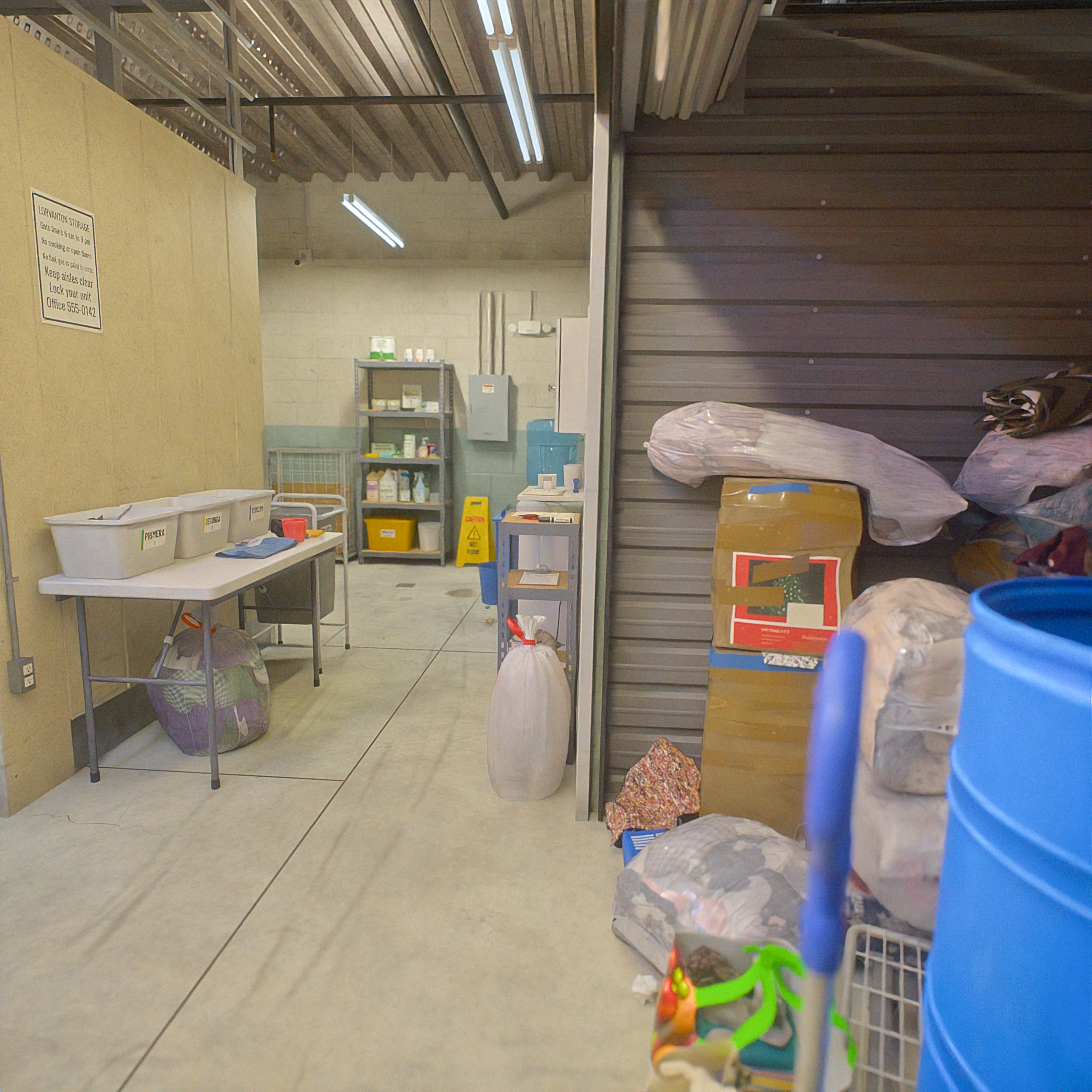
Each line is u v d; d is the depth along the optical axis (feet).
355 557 22.797
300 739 9.739
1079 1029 2.538
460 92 15.962
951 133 6.918
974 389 7.257
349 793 8.353
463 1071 4.801
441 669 12.610
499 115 16.995
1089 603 3.680
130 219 9.368
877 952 5.202
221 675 9.059
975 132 6.901
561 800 8.290
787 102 6.979
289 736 9.824
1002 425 6.875
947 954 3.188
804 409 7.473
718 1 4.930
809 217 7.126
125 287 9.312
